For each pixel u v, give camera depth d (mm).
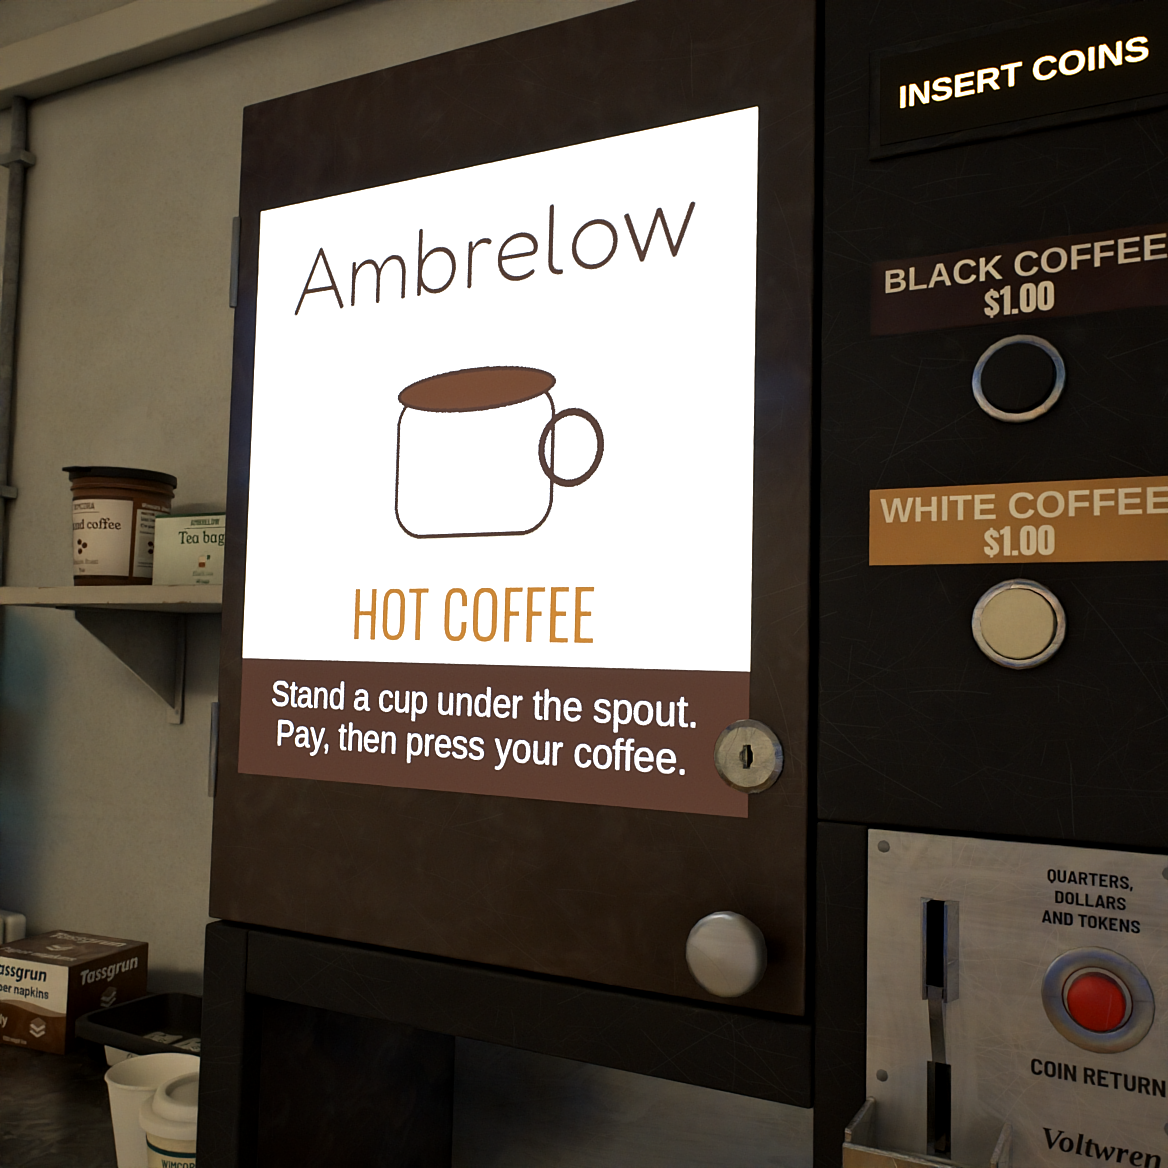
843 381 463
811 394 470
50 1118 969
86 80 1490
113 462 1430
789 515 470
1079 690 415
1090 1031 402
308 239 600
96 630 1250
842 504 460
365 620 567
